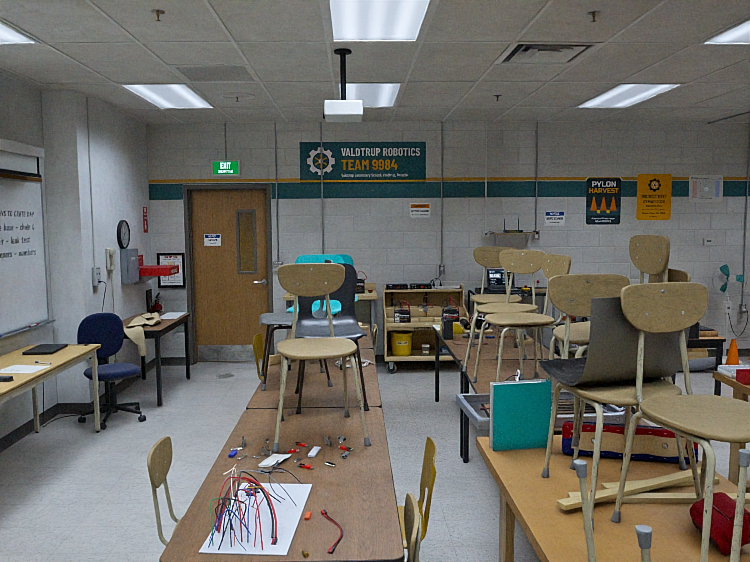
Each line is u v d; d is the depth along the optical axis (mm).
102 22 3691
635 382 2254
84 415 5561
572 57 4700
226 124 7533
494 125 7632
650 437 2633
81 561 3276
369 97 6068
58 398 5816
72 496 4062
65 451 4867
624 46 4303
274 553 1926
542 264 3964
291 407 3457
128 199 6894
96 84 5358
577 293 2461
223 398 6321
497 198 7717
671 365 2219
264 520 2141
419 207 7693
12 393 3967
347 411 3270
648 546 1186
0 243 4873
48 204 5648
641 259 2748
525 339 5115
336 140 7591
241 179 7600
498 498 4003
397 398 6280
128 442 5067
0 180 4879
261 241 7786
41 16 3560
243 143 7561
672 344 2183
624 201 7768
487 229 7748
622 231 7803
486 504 3920
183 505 3934
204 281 7810
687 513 2164
